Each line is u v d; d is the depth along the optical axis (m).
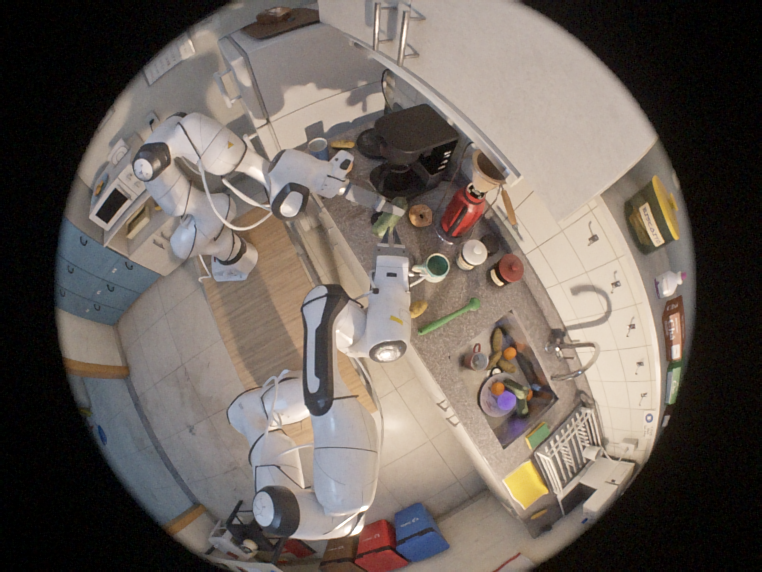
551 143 0.260
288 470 0.432
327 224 1.488
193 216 0.659
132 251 1.267
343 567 0.948
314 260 1.870
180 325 1.729
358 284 1.713
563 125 0.222
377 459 0.374
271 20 0.544
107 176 0.749
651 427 0.371
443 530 1.287
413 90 0.886
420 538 1.046
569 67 0.141
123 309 1.600
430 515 1.418
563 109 0.204
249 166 0.606
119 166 0.781
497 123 0.325
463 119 0.412
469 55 0.263
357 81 0.879
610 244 0.508
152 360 1.648
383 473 1.573
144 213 1.297
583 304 0.714
